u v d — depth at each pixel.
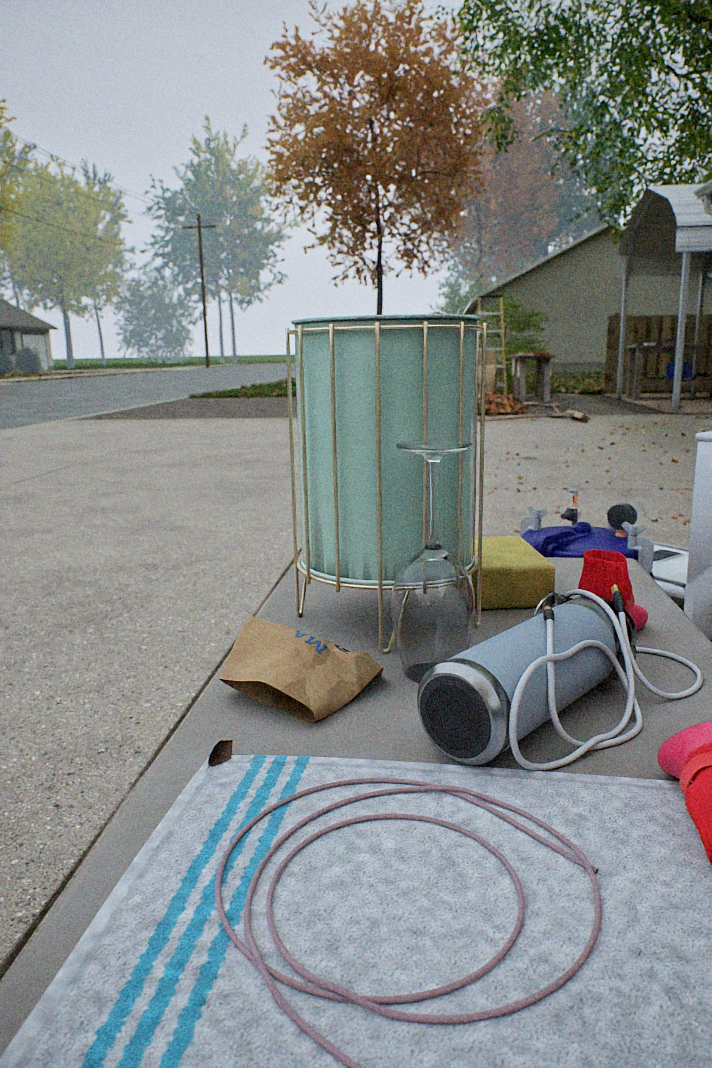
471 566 0.862
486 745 0.556
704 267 12.137
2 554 3.434
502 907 0.434
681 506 4.174
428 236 25.485
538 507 4.220
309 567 0.837
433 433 0.778
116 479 5.451
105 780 1.591
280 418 10.231
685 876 0.456
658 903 0.435
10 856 1.355
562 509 4.156
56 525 4.002
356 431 0.773
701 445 2.154
